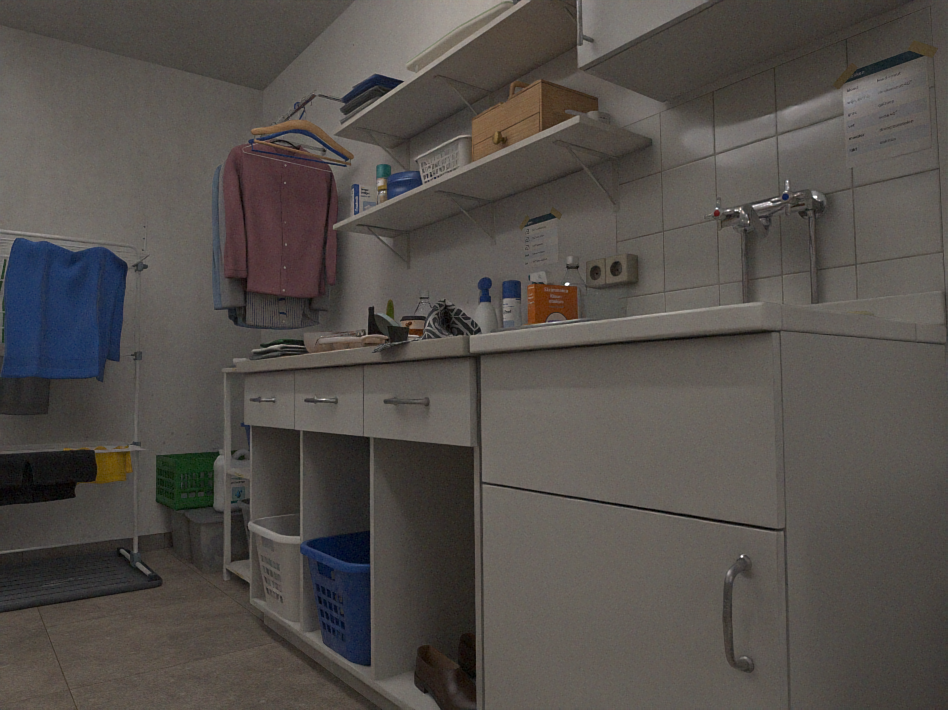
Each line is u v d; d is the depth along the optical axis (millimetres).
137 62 3541
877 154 1292
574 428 1118
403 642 1698
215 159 3763
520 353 1228
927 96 1226
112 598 2657
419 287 2566
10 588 2784
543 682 1163
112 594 2705
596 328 1051
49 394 3241
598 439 1076
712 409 915
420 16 2601
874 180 1297
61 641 2193
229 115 3820
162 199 3588
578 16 1453
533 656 1184
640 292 1740
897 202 1265
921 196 1233
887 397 1044
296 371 2000
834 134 1359
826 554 909
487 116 1877
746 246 1490
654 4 1347
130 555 3101
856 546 961
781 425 853
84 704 1744
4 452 2757
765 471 854
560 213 1974
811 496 891
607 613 1054
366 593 1715
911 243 1245
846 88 1340
